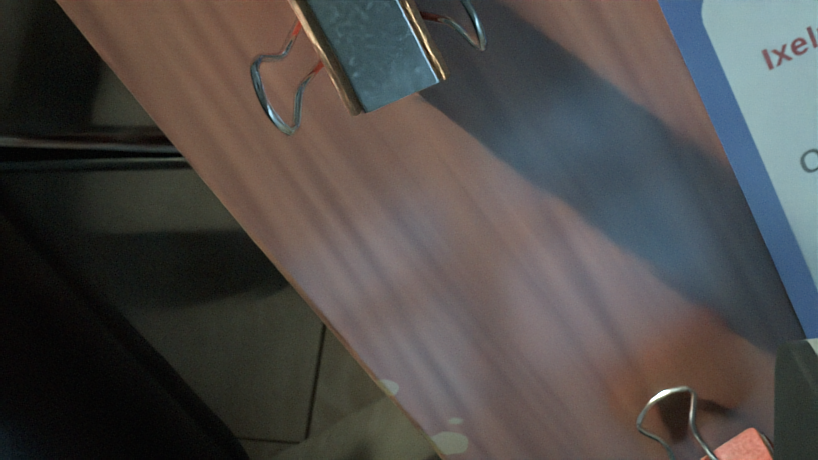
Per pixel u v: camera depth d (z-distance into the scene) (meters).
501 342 0.333
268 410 1.244
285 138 0.306
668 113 0.315
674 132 0.317
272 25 0.296
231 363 1.220
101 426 0.629
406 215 0.317
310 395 1.243
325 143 0.308
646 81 0.311
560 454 0.348
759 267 0.334
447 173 0.314
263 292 1.197
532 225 0.322
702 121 0.317
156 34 0.293
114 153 1.003
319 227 0.315
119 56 0.294
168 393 0.686
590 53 0.307
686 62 0.305
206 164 0.306
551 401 0.341
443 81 0.305
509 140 0.313
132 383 0.660
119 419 0.640
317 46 0.274
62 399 0.616
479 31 0.261
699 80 0.307
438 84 0.306
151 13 0.292
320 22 0.273
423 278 0.323
